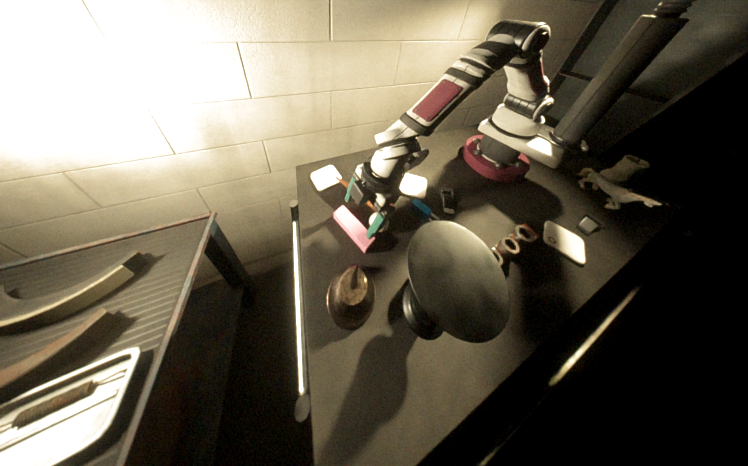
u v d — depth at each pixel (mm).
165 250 475
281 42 480
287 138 636
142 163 518
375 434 217
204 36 422
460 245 219
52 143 429
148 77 426
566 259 384
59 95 392
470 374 257
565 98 974
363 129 733
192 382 536
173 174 565
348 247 379
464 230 234
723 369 750
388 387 244
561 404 661
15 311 358
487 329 163
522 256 384
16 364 309
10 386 286
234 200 698
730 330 846
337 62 558
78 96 403
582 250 393
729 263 1084
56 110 402
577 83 926
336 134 700
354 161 580
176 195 605
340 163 569
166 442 433
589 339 337
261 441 576
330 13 484
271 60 494
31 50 348
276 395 643
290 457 558
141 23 378
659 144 1899
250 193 706
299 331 355
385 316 299
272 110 567
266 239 887
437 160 605
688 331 836
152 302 396
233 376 670
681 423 643
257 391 647
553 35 827
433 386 247
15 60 347
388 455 208
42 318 352
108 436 277
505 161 548
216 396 520
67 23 346
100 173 495
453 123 914
